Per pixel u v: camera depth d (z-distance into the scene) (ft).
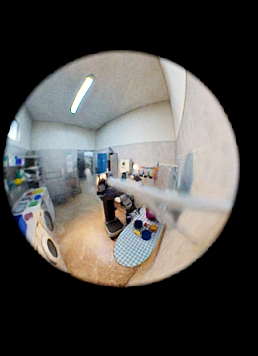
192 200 0.238
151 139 4.649
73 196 7.365
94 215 5.155
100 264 1.351
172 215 1.516
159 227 1.716
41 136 4.078
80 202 6.753
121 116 6.170
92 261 1.430
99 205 6.713
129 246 1.190
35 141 3.633
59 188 6.496
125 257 0.865
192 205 0.226
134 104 4.309
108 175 2.027
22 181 1.663
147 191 0.422
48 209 2.855
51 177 5.671
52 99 2.024
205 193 0.381
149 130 4.610
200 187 0.515
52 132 5.014
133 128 5.514
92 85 2.191
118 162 7.288
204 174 0.466
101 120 7.038
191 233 0.330
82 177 15.585
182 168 1.683
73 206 5.811
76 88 2.066
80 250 1.884
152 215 2.006
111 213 3.906
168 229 1.256
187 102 0.601
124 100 3.887
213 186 0.277
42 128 3.913
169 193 0.361
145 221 2.111
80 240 2.549
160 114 3.732
